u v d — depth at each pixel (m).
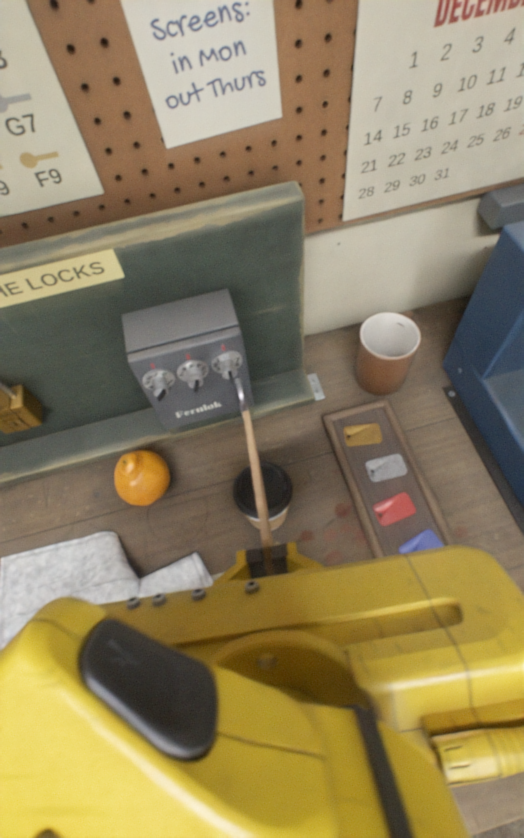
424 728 0.138
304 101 0.409
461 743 0.128
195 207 0.432
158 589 0.536
